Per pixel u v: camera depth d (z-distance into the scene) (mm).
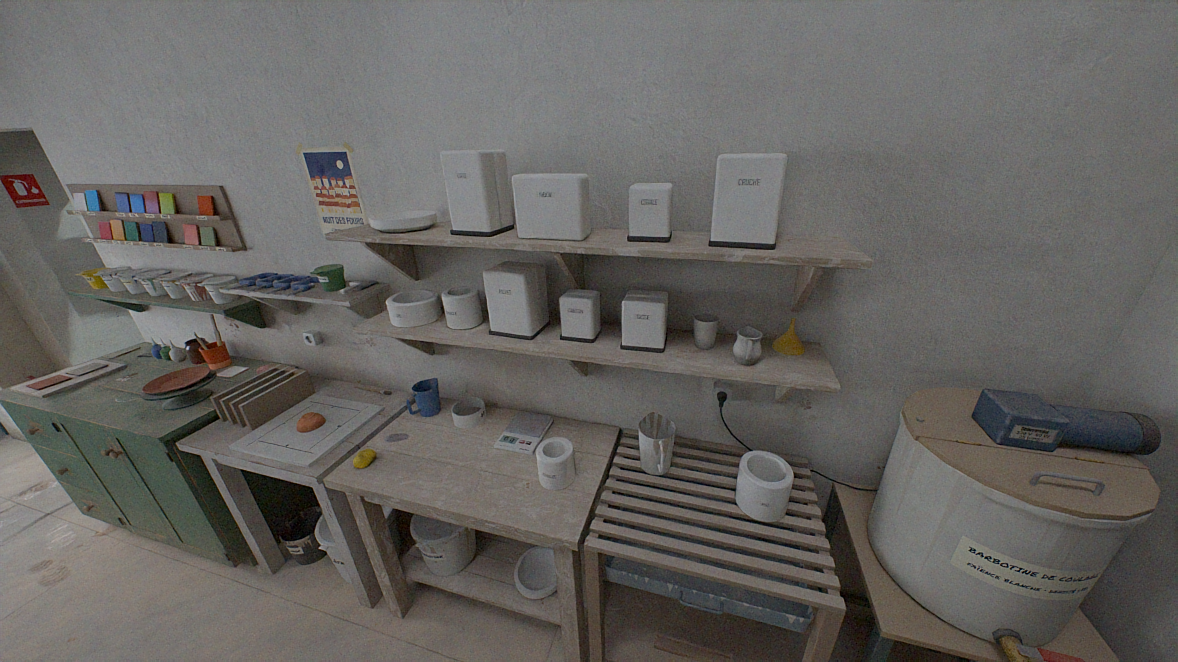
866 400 1372
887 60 1016
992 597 955
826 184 1157
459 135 1398
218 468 1717
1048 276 1099
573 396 1711
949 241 1130
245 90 1563
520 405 1813
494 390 1821
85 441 1851
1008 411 958
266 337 2116
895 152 1084
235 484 1787
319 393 1969
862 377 1345
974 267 1138
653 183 1173
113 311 3157
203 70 1579
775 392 1451
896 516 1119
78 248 2955
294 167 1642
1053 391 1205
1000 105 991
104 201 2020
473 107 1347
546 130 1312
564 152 1323
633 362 1239
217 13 1468
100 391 1927
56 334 2735
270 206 1758
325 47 1406
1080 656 976
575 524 1261
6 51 1826
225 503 1873
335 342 1985
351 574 1753
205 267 2031
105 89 1754
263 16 1424
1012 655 930
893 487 1136
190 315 2221
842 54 1035
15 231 2538
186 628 1767
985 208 1079
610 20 1144
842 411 1410
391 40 1335
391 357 1919
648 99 1196
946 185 1082
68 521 2296
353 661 1643
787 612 1184
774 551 1168
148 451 1715
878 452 1433
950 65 988
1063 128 977
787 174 1174
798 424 1475
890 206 1135
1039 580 896
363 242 1412
